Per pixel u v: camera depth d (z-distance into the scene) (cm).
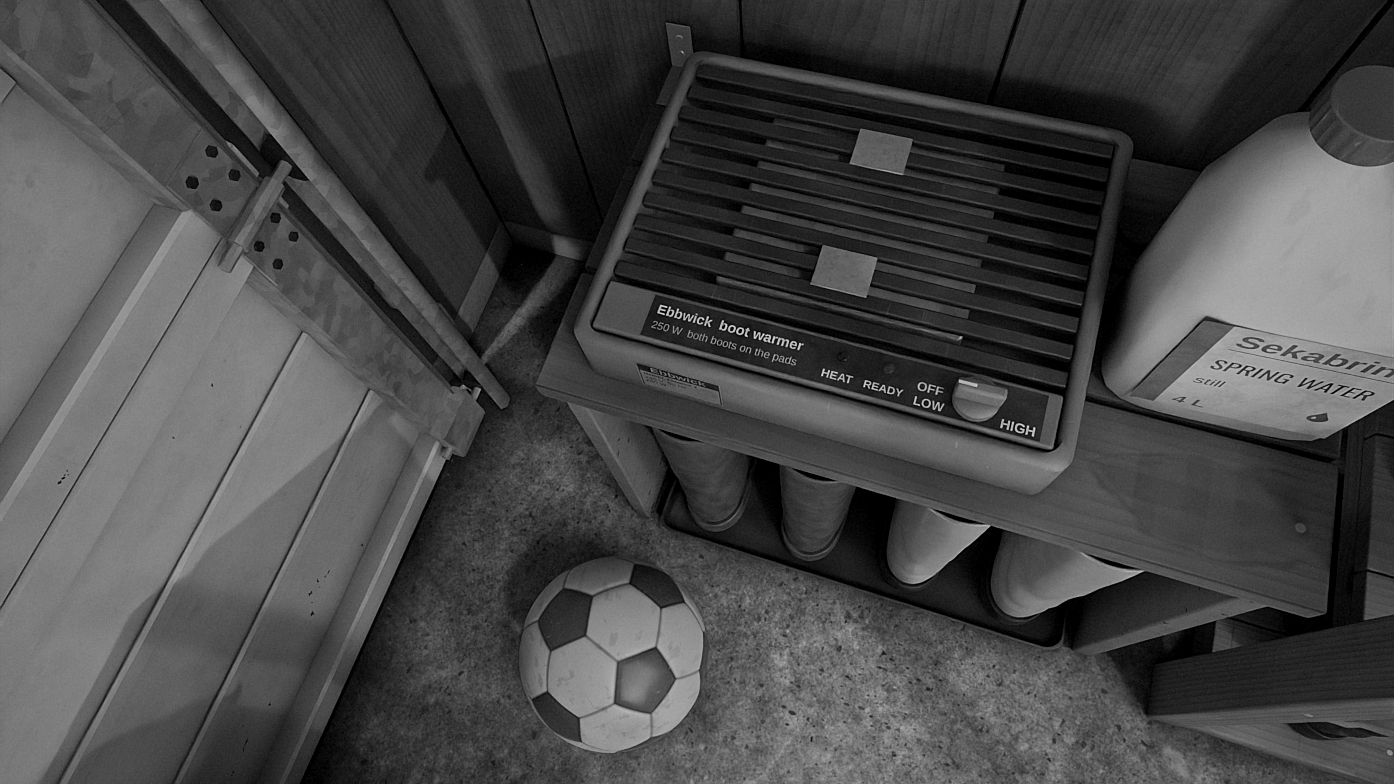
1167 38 64.0
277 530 92.8
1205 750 99.3
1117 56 66.8
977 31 69.0
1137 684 102.5
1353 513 78.2
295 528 95.7
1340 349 52.0
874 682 105.6
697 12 77.2
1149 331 59.1
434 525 118.8
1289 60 62.4
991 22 67.8
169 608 79.5
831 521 92.4
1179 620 77.2
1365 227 45.8
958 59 72.3
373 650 113.2
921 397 61.7
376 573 109.8
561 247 130.1
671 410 70.9
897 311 64.6
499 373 126.5
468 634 112.7
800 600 110.1
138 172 61.9
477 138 109.3
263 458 87.4
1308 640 72.6
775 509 114.4
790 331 64.7
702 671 95.9
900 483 66.7
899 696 104.7
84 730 74.6
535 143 105.9
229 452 82.5
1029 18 66.3
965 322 63.7
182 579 80.1
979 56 71.3
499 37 89.6
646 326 66.1
